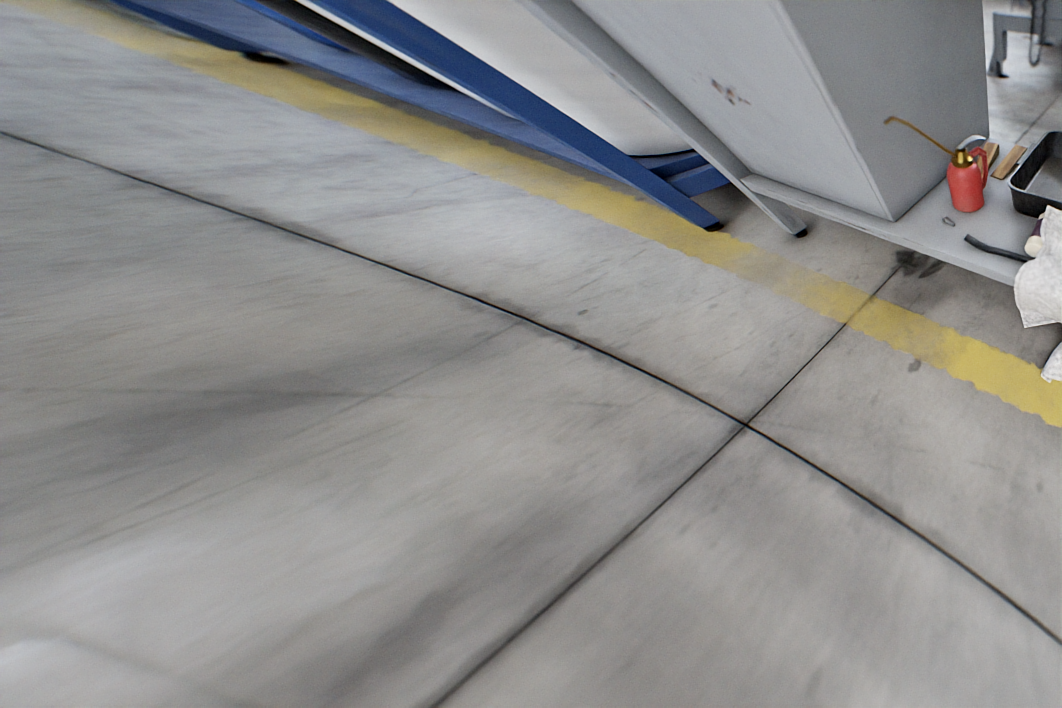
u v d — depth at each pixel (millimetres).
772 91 381
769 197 664
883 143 438
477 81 509
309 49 859
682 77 446
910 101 462
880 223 528
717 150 562
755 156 550
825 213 559
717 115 489
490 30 548
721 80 411
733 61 370
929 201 579
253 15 932
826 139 412
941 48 490
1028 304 522
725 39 347
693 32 363
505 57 566
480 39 551
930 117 521
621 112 644
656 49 421
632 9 380
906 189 526
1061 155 701
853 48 351
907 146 490
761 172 597
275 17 832
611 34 440
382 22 469
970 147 700
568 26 424
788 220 720
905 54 424
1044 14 1469
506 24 551
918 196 568
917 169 536
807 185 556
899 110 446
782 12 286
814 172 503
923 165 549
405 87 800
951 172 492
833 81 341
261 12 830
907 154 496
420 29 481
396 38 474
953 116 587
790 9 288
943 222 535
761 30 314
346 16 459
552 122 555
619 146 677
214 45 1084
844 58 345
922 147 528
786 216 712
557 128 560
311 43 879
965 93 601
